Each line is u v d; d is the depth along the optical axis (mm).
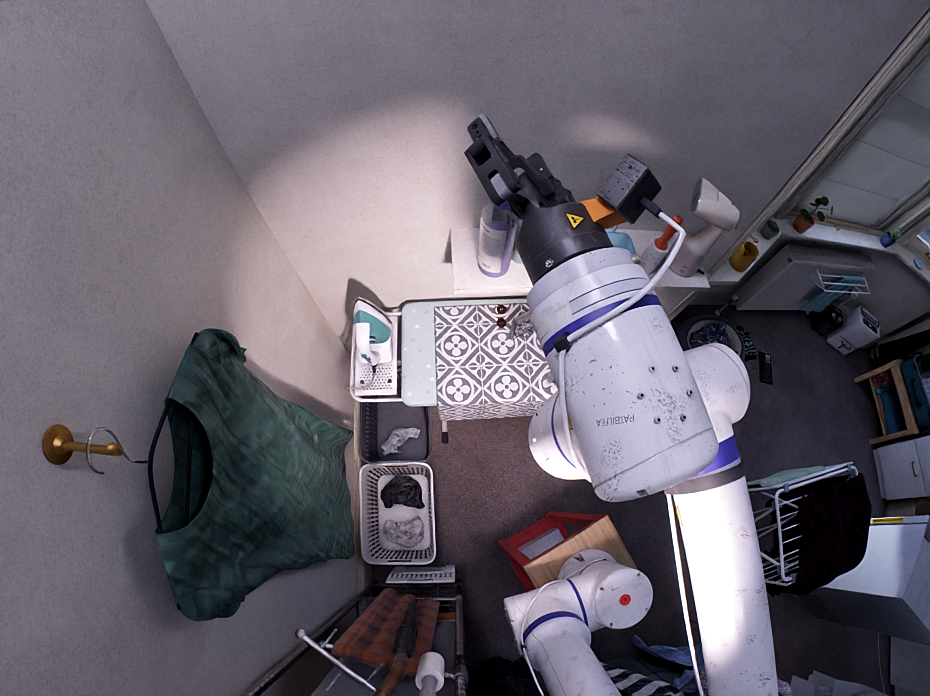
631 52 533
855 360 2173
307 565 822
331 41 508
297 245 1034
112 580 341
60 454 299
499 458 1980
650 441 225
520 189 279
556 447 335
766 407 2056
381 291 1309
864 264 1613
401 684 675
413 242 1070
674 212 952
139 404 463
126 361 440
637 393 234
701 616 328
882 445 1913
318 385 1342
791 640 1493
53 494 284
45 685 198
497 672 1462
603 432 245
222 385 585
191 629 469
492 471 1956
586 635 697
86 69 293
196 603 407
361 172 810
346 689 633
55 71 250
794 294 1935
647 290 244
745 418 2035
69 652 241
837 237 1448
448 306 1327
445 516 1872
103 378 391
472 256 987
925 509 1495
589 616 768
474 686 1534
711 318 2143
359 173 812
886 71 417
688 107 630
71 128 296
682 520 365
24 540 232
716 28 455
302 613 934
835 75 469
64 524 290
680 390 232
